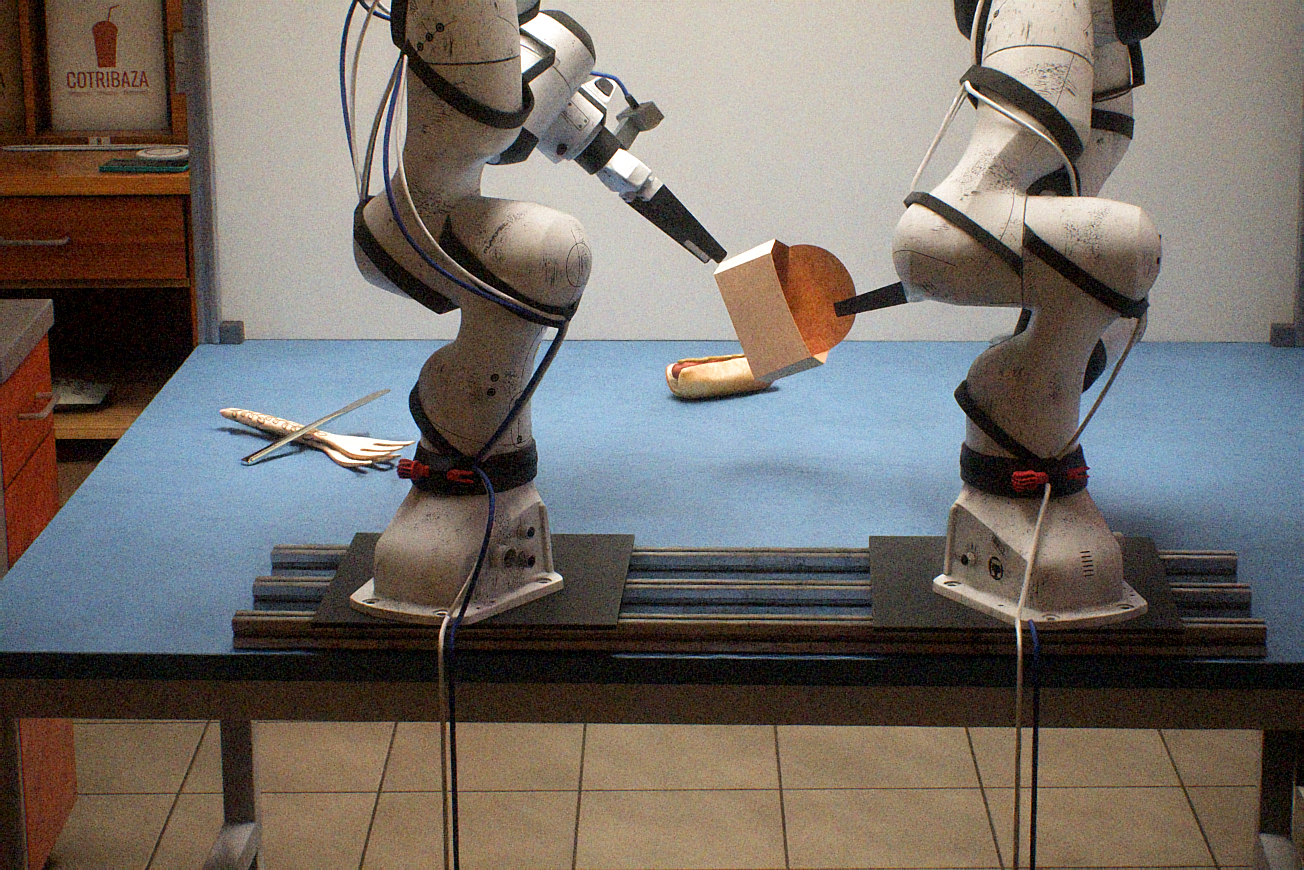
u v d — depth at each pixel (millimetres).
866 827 4894
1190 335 4170
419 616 2941
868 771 5128
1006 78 2975
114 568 3239
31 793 4435
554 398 3911
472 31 2888
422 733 5320
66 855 4817
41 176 5551
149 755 5232
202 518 3413
